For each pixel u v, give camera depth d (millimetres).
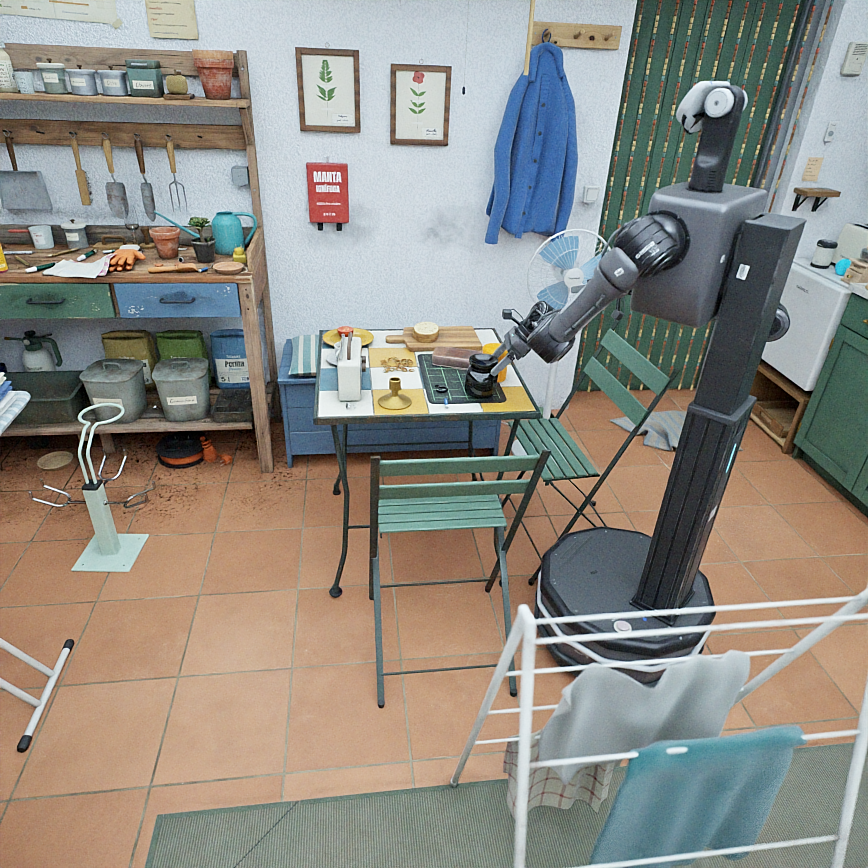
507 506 2660
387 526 1818
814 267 2977
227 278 2328
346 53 2429
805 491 2842
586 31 2496
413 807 1585
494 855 1498
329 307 2959
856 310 2636
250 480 2745
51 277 2249
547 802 1500
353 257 2855
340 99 2514
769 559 2442
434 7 2410
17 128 2399
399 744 1732
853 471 2679
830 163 2911
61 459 2816
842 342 2718
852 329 2660
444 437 2851
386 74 2503
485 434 2871
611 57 2573
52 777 1617
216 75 2291
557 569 1970
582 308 1388
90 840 1495
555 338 1455
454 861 1483
